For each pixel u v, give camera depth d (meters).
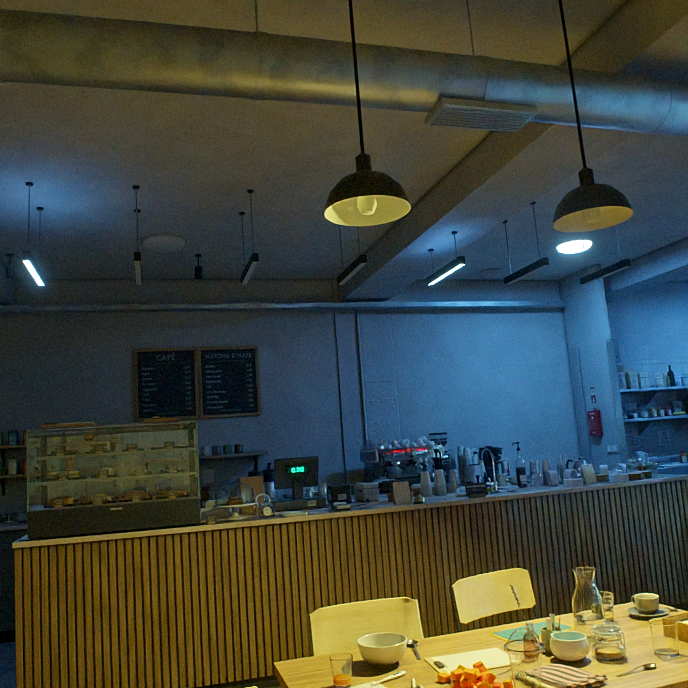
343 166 4.216
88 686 3.570
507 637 2.100
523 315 7.621
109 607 3.687
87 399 6.179
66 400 6.126
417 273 6.018
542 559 4.442
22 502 5.879
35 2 2.488
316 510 4.306
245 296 6.761
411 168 4.320
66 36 2.019
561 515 4.535
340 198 1.886
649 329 8.084
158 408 6.332
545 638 1.932
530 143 3.473
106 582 3.685
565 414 7.555
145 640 3.690
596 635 1.845
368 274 6.079
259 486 4.463
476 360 7.358
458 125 2.551
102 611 3.655
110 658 3.644
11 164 3.829
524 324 7.605
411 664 1.920
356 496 4.779
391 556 4.158
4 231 4.910
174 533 3.799
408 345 7.164
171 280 6.582
